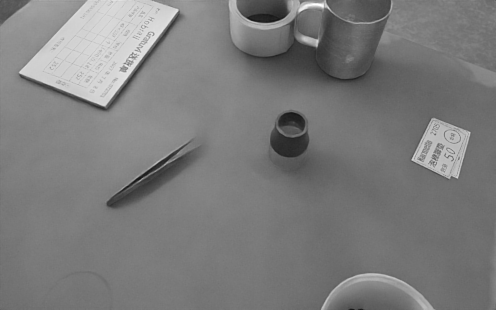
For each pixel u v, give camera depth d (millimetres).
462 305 411
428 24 1804
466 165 494
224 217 453
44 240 437
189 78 556
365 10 552
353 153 499
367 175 484
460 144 507
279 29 545
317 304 408
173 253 431
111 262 426
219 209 458
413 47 593
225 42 593
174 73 560
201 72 562
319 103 538
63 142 500
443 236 447
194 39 594
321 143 506
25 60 567
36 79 542
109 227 445
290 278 420
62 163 485
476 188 478
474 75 568
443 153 500
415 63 577
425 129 520
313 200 466
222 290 413
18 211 453
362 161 494
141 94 540
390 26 1794
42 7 622
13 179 473
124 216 452
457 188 477
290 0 575
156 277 418
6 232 440
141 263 426
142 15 609
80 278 417
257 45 562
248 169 485
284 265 427
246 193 469
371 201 467
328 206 462
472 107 539
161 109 528
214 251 433
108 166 484
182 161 489
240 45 578
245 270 423
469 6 1869
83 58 562
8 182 471
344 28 492
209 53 581
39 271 420
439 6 1866
